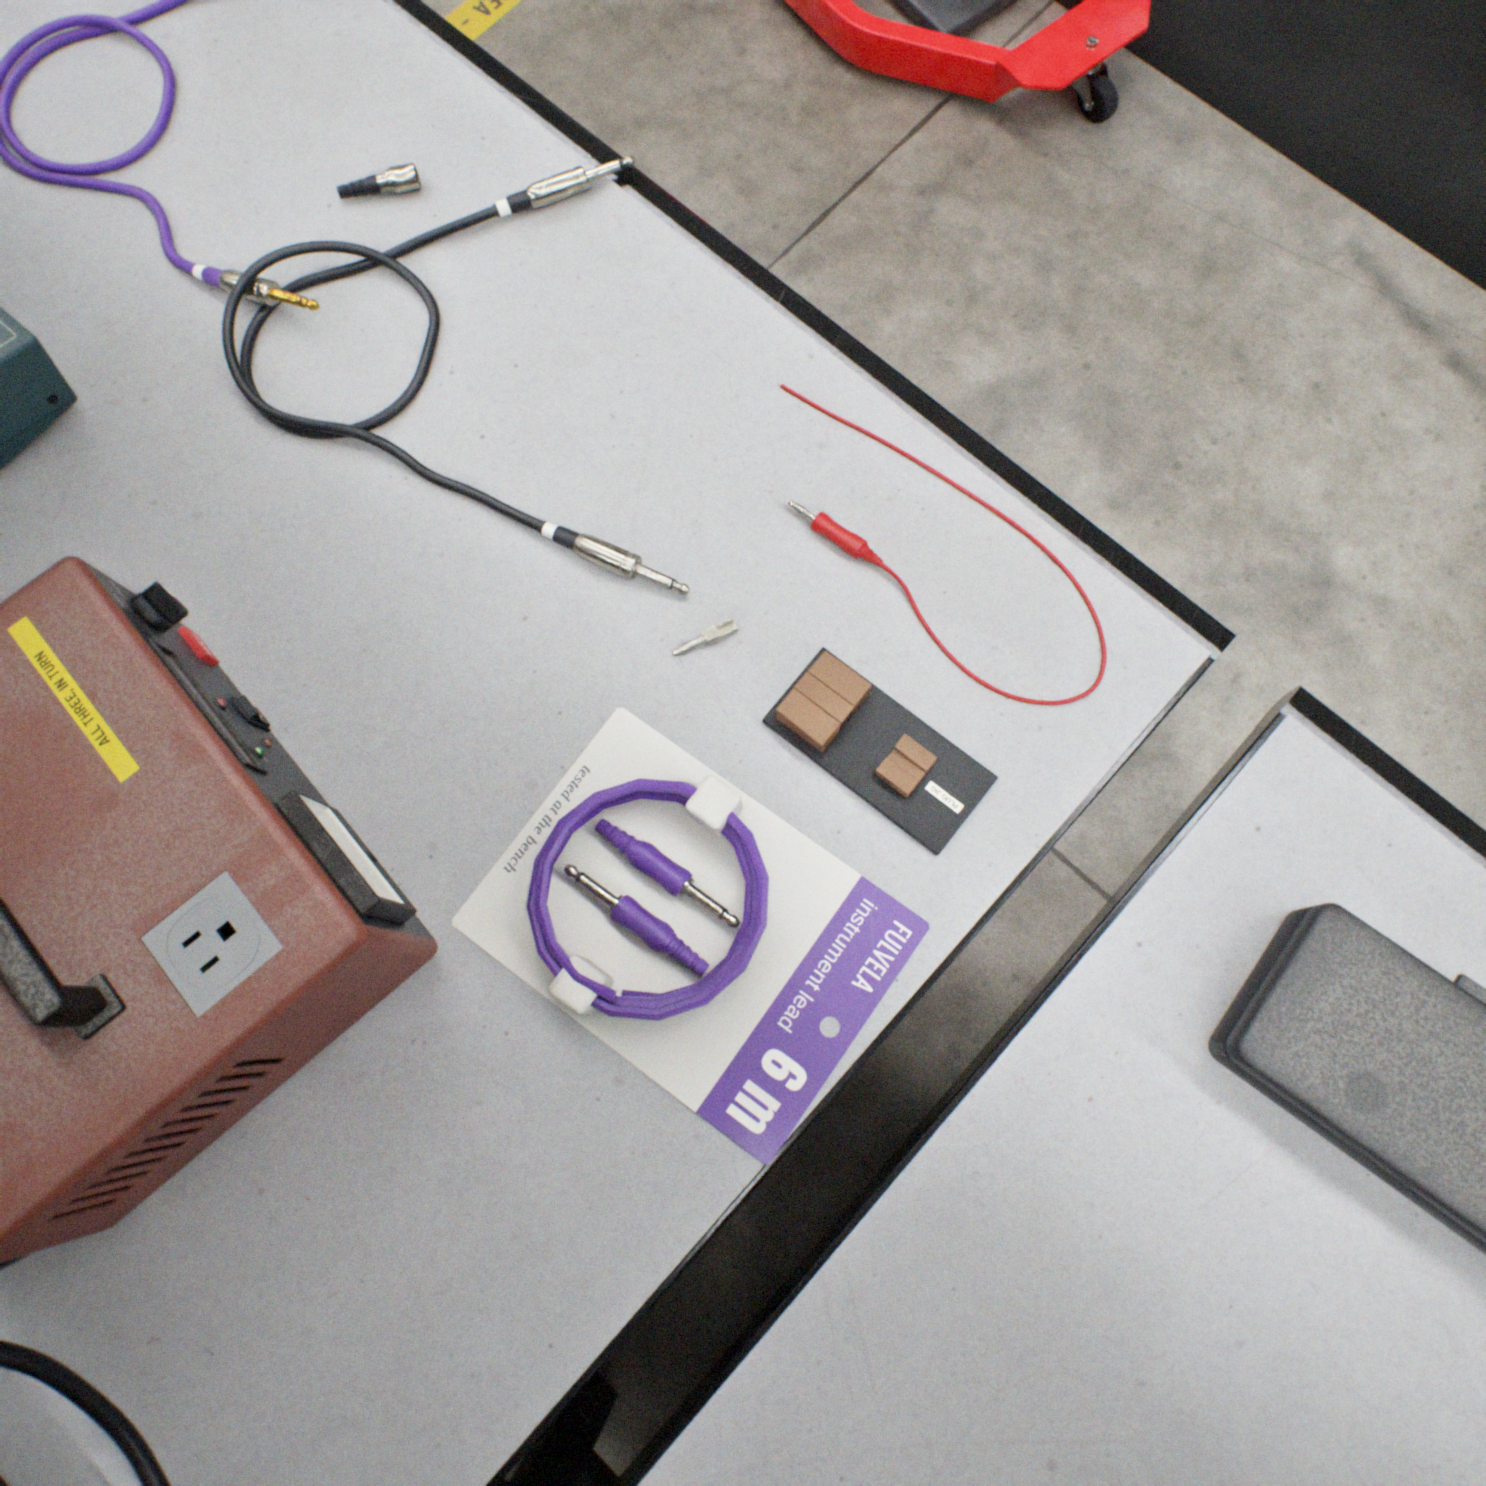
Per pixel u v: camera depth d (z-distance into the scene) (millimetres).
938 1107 534
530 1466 906
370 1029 535
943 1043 1275
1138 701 567
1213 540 1423
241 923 439
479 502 599
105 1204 471
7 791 455
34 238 653
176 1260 511
